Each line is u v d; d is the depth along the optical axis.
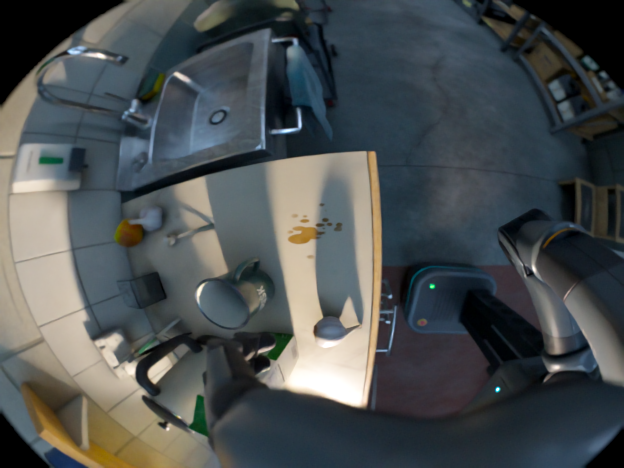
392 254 1.142
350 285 0.299
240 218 0.310
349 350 0.330
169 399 0.219
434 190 0.993
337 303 0.311
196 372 0.295
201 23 0.204
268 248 0.313
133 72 0.224
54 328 0.191
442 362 1.243
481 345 0.634
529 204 0.845
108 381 0.277
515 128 0.717
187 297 0.387
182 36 0.262
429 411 1.408
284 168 0.275
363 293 0.298
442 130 0.873
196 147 0.462
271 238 0.307
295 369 0.372
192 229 0.339
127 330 0.386
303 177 0.273
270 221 0.301
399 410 1.470
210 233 0.331
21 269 0.134
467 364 1.201
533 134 0.682
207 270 0.353
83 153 0.190
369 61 0.799
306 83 0.282
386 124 0.942
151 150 0.354
